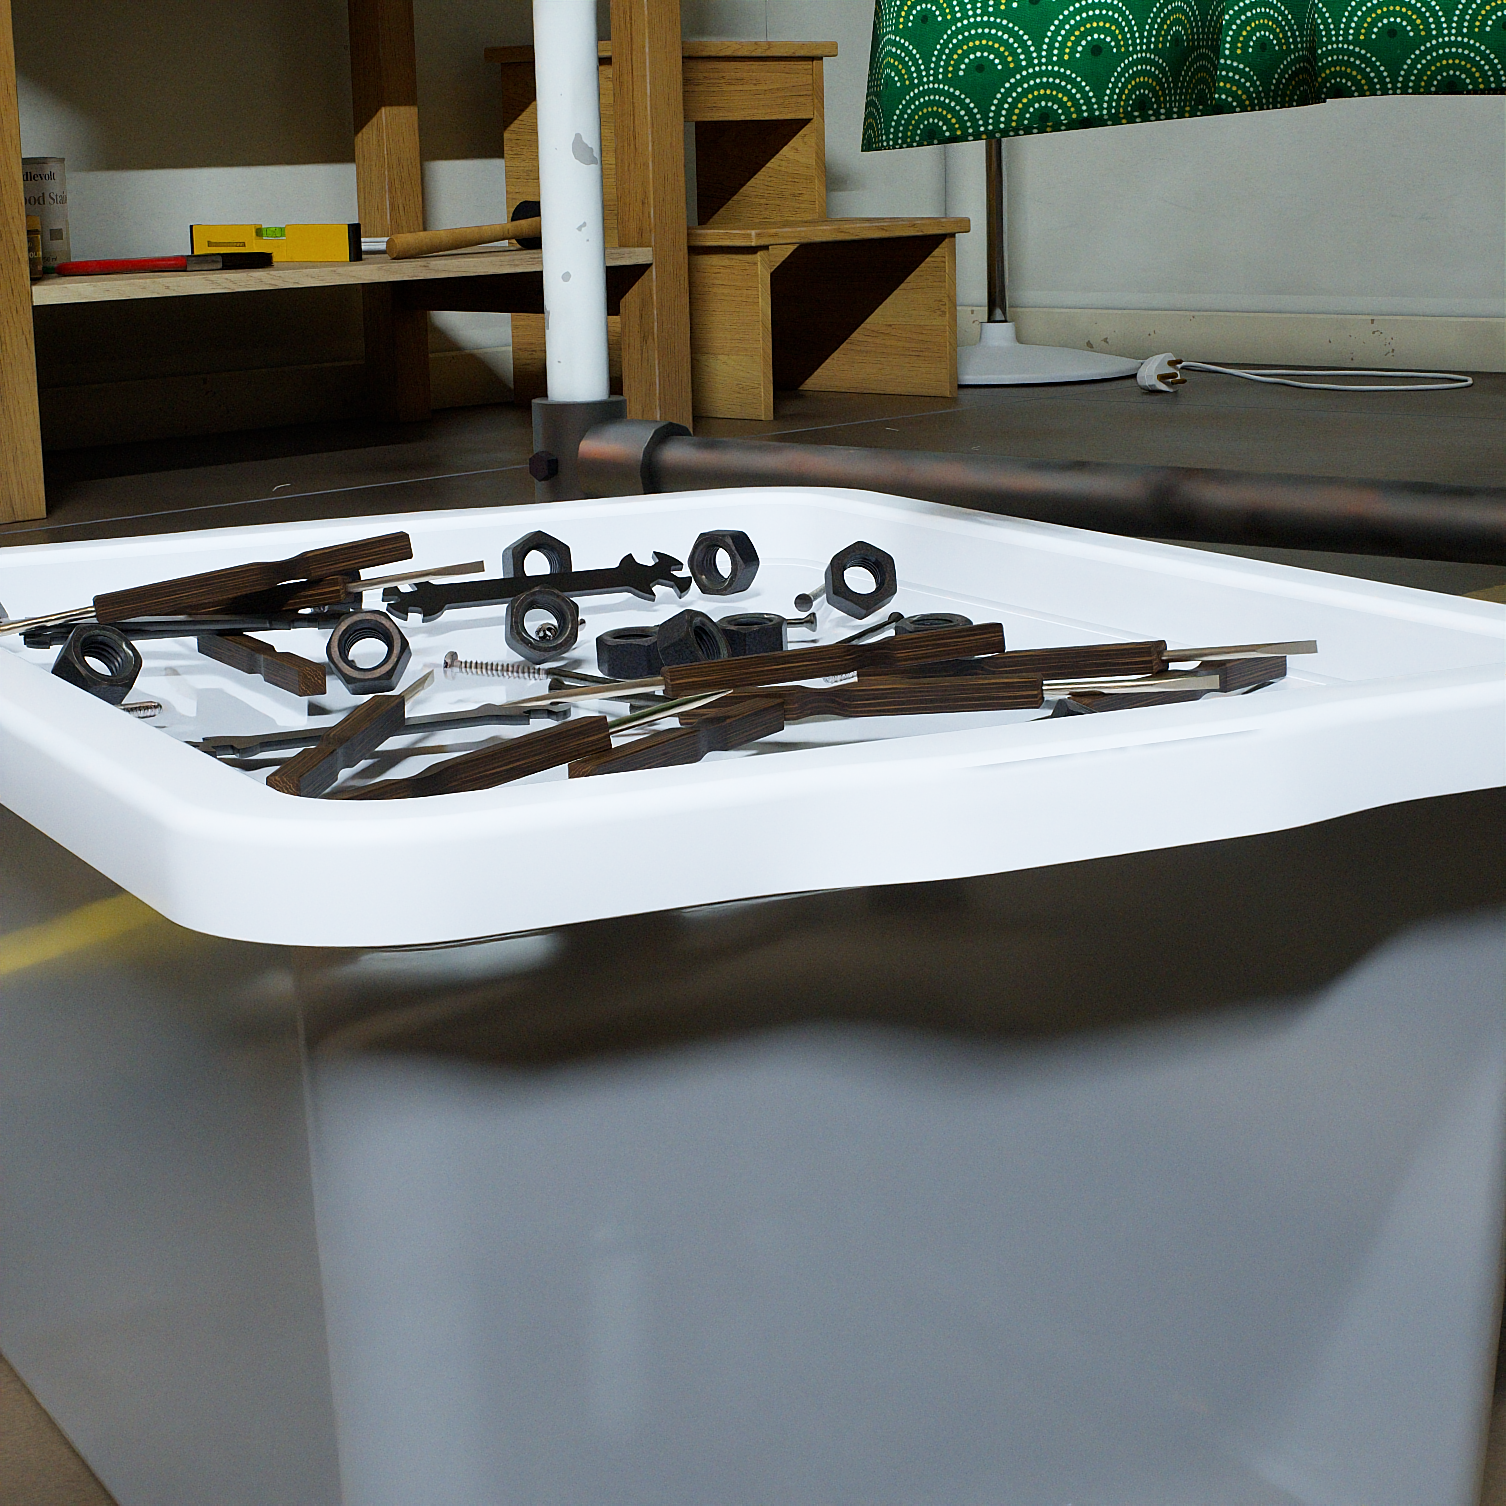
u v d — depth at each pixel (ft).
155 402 12.388
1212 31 2.697
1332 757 2.095
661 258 11.850
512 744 2.207
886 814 1.942
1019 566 3.025
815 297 13.948
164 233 12.379
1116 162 15.177
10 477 9.829
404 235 11.239
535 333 13.475
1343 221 14.396
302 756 2.265
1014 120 2.633
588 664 2.940
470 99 13.478
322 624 2.817
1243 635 2.711
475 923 1.837
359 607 3.038
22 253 9.772
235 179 12.605
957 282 15.938
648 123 11.729
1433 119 14.011
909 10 2.694
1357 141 14.283
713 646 2.774
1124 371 14.247
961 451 11.291
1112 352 15.320
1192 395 13.328
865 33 15.308
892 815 1.943
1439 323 14.107
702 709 2.490
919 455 3.749
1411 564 8.175
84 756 2.052
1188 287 15.015
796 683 2.798
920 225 13.219
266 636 3.075
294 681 2.672
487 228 11.573
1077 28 2.609
